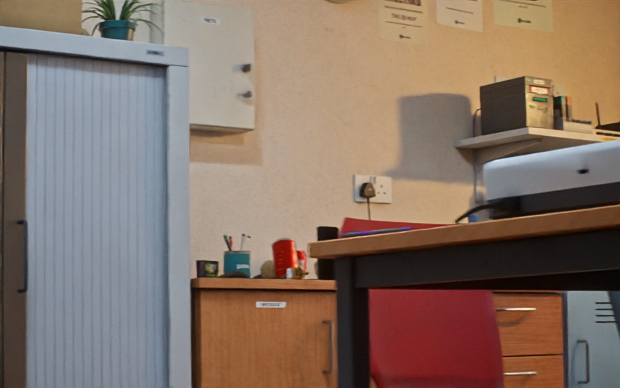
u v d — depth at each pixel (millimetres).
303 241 4305
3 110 3263
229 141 4184
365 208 4457
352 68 4482
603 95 5164
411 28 4643
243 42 4145
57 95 3351
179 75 3531
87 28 3942
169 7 4008
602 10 5211
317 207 4348
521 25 4947
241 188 4192
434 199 4628
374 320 2541
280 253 3801
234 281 3554
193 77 4032
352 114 4464
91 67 3412
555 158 1888
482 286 2372
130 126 3460
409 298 2617
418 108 4627
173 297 3458
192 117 4017
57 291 3300
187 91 3541
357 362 2193
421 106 4635
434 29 4703
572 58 5085
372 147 4498
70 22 3402
